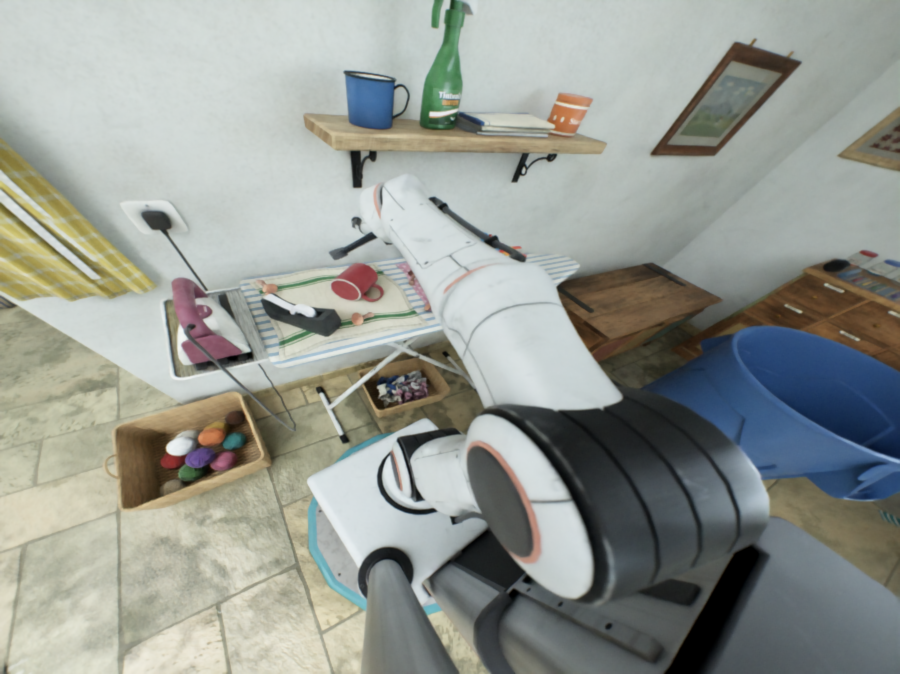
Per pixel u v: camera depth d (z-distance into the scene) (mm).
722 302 1999
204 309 586
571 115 700
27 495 1047
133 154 528
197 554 994
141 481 1044
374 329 692
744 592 172
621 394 147
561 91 749
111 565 949
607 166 1050
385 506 562
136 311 788
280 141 599
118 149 515
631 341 1613
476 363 180
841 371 1095
